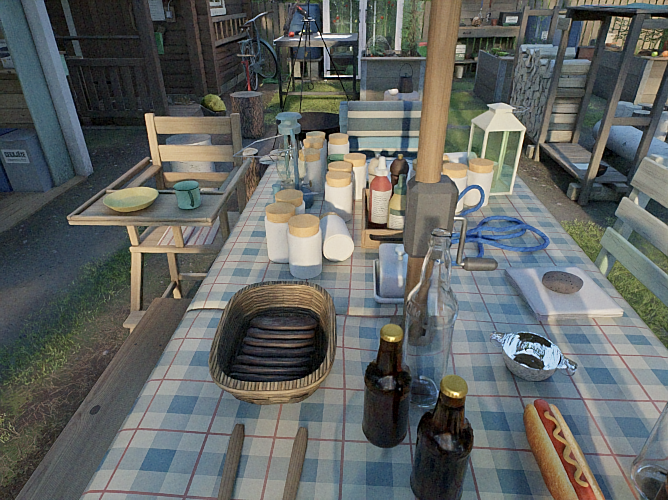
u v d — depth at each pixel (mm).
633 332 795
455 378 458
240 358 686
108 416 1004
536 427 580
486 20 7645
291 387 611
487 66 5918
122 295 2188
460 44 7647
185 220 1181
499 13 7606
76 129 3509
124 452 596
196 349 767
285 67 8370
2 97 3383
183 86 6171
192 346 774
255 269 994
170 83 6160
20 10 3035
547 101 3638
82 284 2277
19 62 3037
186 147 1609
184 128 1587
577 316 829
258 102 4462
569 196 3161
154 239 1531
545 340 731
